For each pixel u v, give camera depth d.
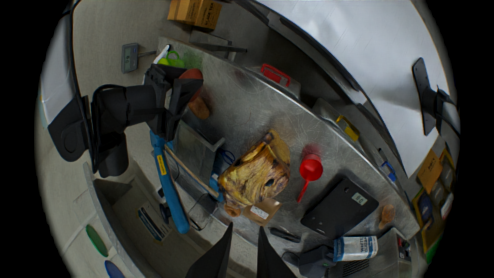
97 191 0.252
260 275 0.089
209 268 0.069
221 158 0.490
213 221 0.601
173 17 0.818
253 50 1.087
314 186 0.365
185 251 0.443
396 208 0.233
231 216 0.586
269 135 0.302
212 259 0.078
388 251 0.192
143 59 0.914
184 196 0.630
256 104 0.351
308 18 0.221
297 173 0.375
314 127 0.305
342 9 0.173
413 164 0.177
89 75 0.437
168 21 0.918
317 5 0.197
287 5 0.227
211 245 0.511
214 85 0.383
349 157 0.286
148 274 0.208
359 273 0.263
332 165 0.317
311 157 0.306
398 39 0.117
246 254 0.532
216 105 0.408
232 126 0.412
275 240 0.572
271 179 0.259
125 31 0.583
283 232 0.511
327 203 0.338
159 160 0.459
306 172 0.345
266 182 0.261
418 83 0.110
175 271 0.359
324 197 0.363
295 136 0.337
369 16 0.143
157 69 0.189
